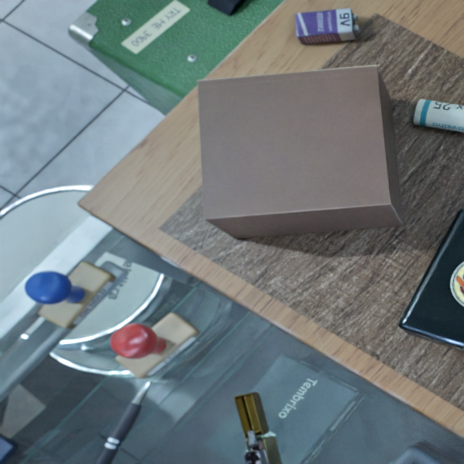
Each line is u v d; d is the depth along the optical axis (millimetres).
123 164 760
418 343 709
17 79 1782
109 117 1751
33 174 1734
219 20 1002
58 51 1791
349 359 710
